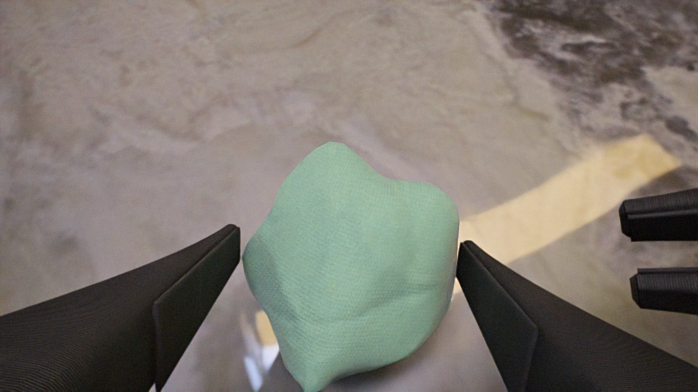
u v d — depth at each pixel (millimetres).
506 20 235
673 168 191
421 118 207
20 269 179
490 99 211
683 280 72
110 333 64
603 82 214
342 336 100
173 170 198
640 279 75
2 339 58
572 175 191
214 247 106
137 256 180
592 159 194
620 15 234
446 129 204
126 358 66
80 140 207
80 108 216
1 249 183
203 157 201
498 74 218
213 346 163
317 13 242
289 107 213
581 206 184
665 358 66
